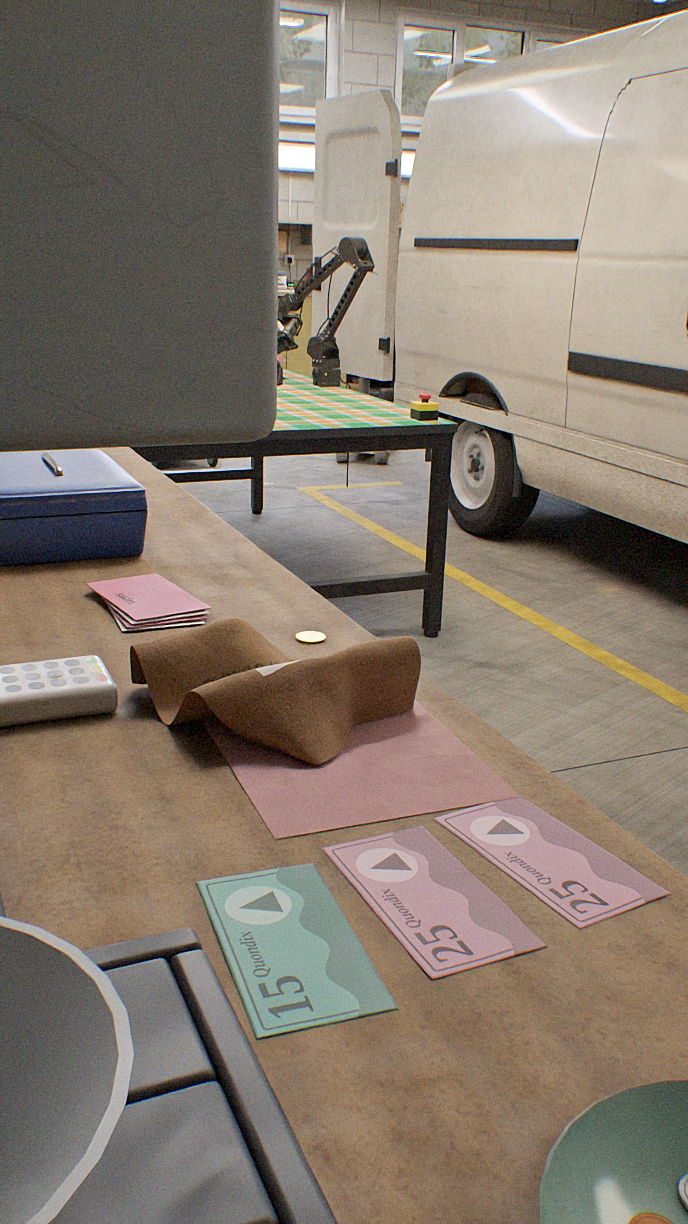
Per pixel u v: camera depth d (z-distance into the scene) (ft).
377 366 18.518
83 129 0.229
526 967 1.753
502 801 2.275
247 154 0.244
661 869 2.045
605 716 10.021
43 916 1.848
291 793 2.279
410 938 1.815
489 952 1.785
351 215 18.623
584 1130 1.347
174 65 0.232
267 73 0.241
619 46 12.718
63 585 3.613
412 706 2.708
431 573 11.665
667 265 11.607
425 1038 1.589
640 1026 1.629
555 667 11.171
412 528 16.581
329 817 2.188
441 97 16.370
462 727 2.626
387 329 18.211
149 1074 0.920
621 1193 1.325
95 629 3.213
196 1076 0.921
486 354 15.142
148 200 0.238
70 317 0.239
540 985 1.711
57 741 2.490
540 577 14.263
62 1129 0.730
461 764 2.431
